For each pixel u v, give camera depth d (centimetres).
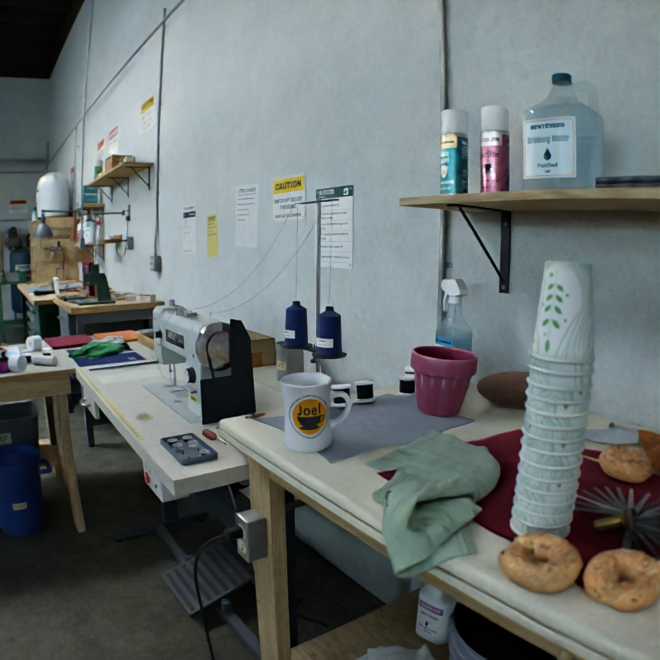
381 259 163.9
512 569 51.3
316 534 211.0
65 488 256.6
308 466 84.0
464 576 55.5
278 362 189.1
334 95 174.3
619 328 104.1
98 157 479.5
